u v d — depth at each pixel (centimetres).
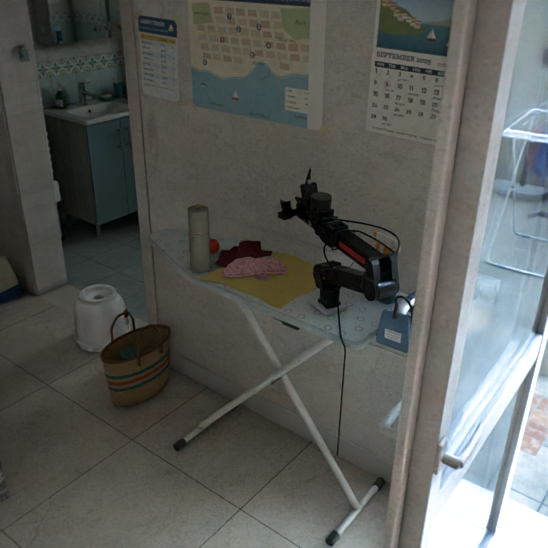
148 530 229.8
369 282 173.2
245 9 214.9
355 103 202.2
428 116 188.1
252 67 221.8
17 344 332.8
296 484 250.6
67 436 272.3
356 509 235.8
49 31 404.0
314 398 262.8
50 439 270.5
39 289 377.4
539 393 304.4
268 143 229.6
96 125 413.8
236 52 223.7
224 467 257.9
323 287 195.4
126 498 242.8
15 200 352.5
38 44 414.8
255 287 213.0
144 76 256.3
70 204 451.0
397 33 184.9
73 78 442.5
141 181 279.6
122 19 251.1
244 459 262.1
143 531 229.4
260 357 274.5
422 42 181.3
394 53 187.7
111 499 242.2
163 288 299.5
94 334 323.8
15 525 230.7
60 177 446.6
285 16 206.3
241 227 253.3
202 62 235.0
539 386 309.2
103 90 465.0
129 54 255.7
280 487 249.0
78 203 444.4
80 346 329.4
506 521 235.7
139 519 234.1
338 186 217.6
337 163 214.5
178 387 303.4
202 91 240.1
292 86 214.3
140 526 231.3
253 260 219.2
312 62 206.3
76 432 274.6
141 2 243.1
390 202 207.3
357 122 204.2
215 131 243.4
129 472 254.6
